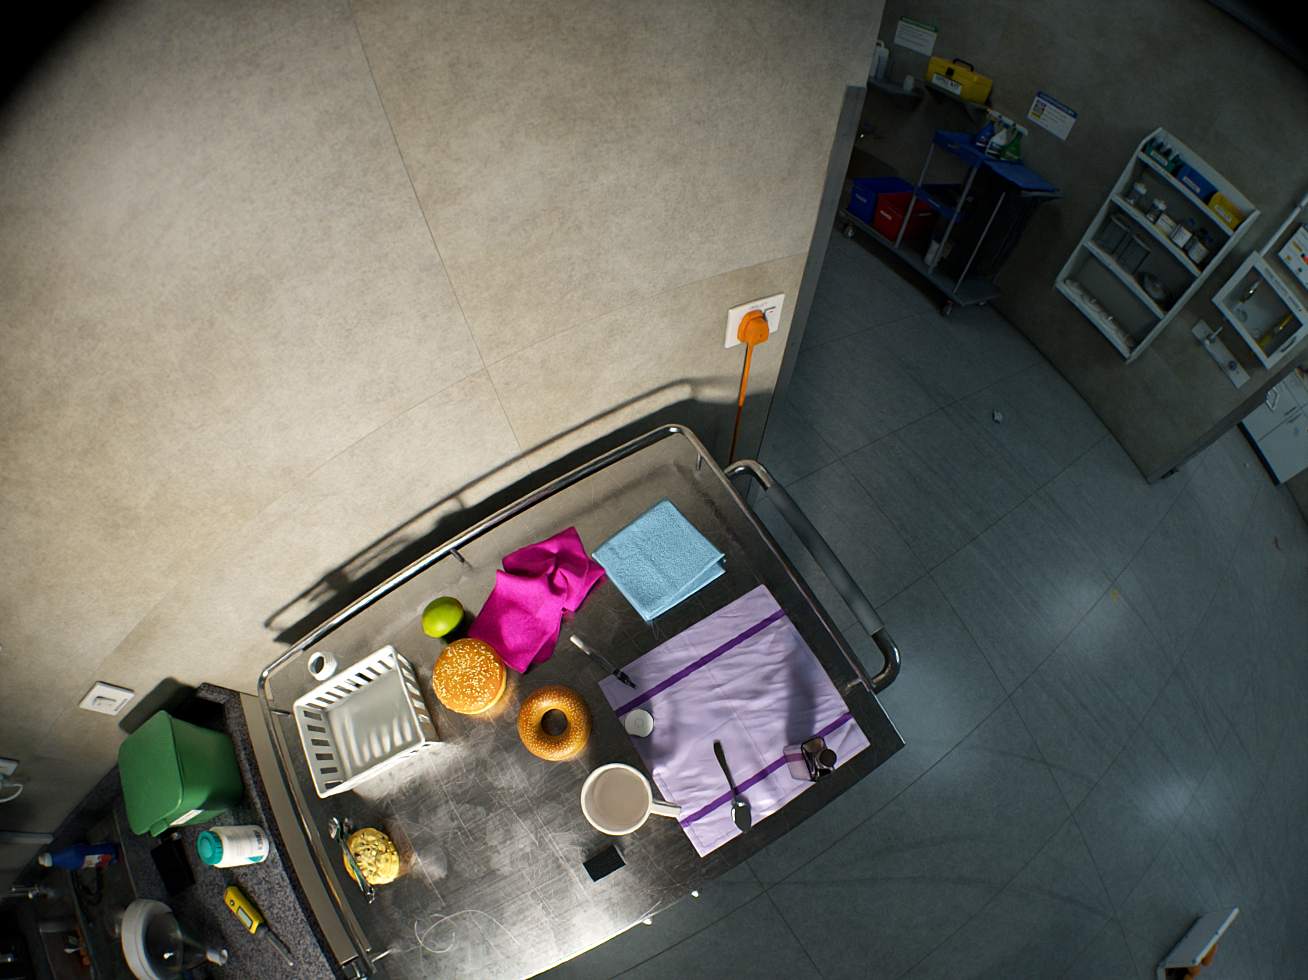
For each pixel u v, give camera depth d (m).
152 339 0.245
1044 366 2.191
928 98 1.600
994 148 1.466
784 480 1.892
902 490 1.891
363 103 0.207
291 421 0.446
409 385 0.520
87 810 0.588
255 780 0.700
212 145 0.151
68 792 0.525
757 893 1.463
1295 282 0.605
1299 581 1.846
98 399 0.235
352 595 0.793
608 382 0.727
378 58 0.176
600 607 0.716
